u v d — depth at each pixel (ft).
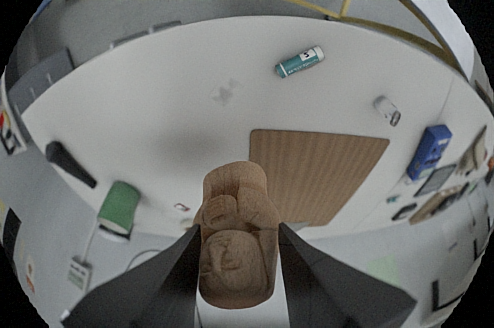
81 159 0.913
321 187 1.003
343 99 0.594
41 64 1.483
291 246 0.231
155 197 1.189
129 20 2.264
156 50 0.478
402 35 0.836
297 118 0.677
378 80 0.509
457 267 0.791
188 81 0.573
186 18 2.433
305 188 1.012
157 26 0.694
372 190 1.055
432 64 0.373
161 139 0.778
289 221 1.365
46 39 1.664
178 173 0.962
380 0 1.683
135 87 0.576
